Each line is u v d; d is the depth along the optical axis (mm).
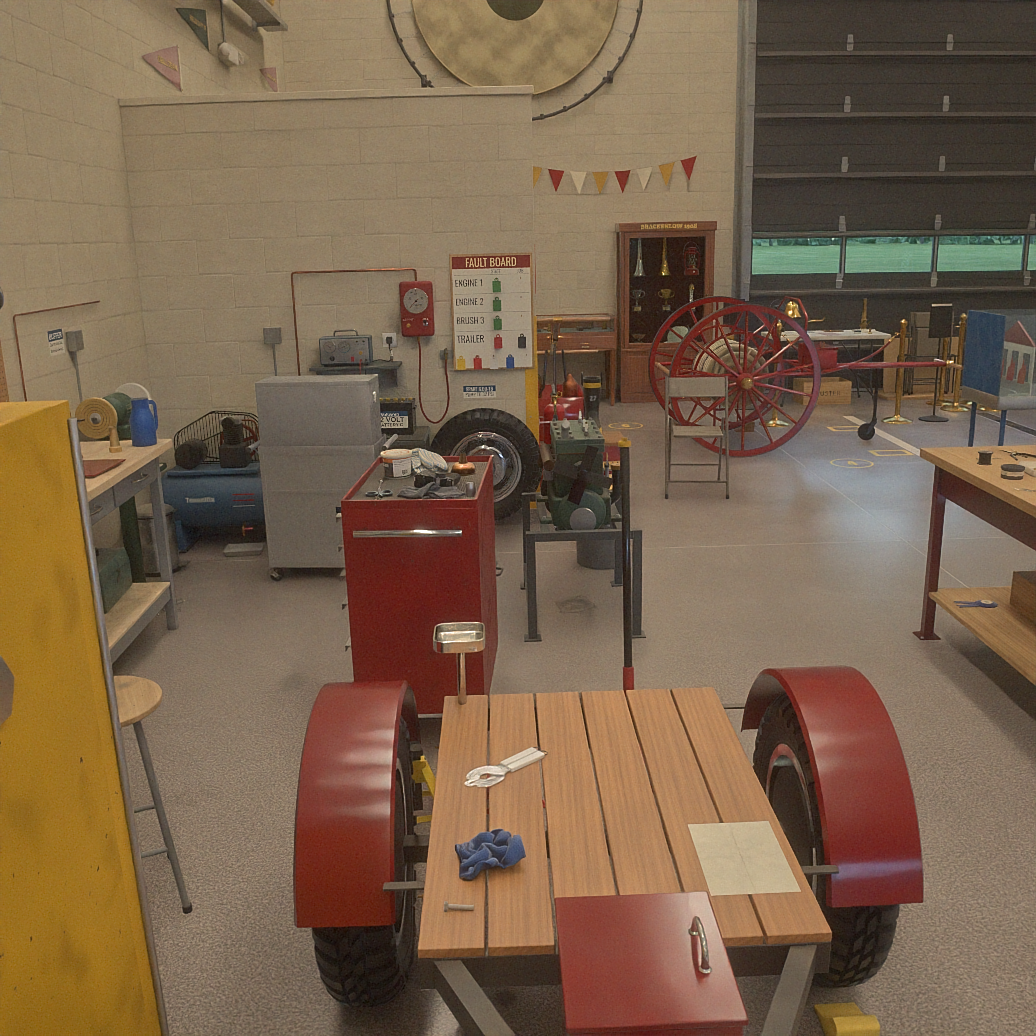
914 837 2107
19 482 850
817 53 10531
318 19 10435
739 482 7505
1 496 818
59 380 4939
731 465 8059
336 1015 2409
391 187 5976
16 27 4527
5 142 4416
